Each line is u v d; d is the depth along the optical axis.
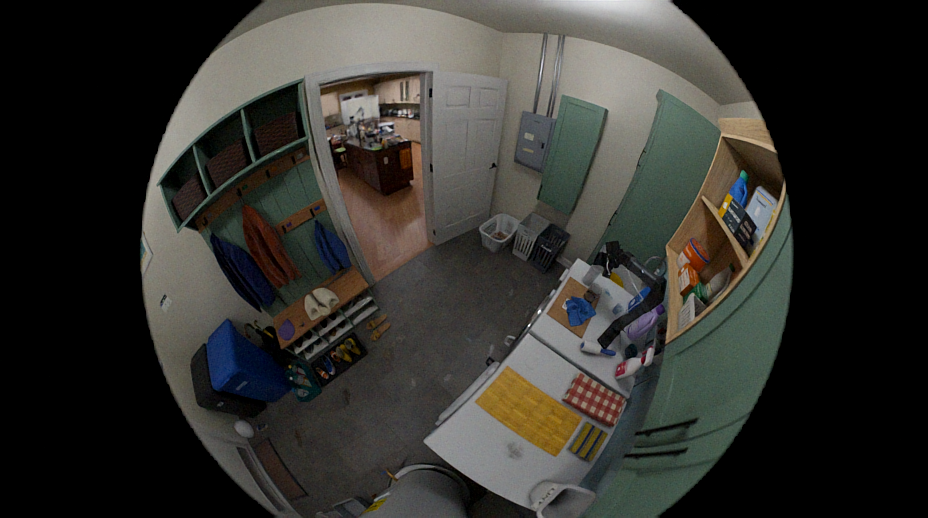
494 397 0.679
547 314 0.964
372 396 1.336
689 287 0.469
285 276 1.124
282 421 0.864
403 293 2.119
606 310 0.980
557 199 1.965
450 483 0.745
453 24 0.933
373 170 3.145
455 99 1.478
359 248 1.757
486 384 0.721
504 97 1.735
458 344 1.775
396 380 1.477
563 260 2.536
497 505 0.548
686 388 0.190
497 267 2.462
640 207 1.208
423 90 1.350
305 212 1.142
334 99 5.024
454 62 1.264
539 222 2.464
